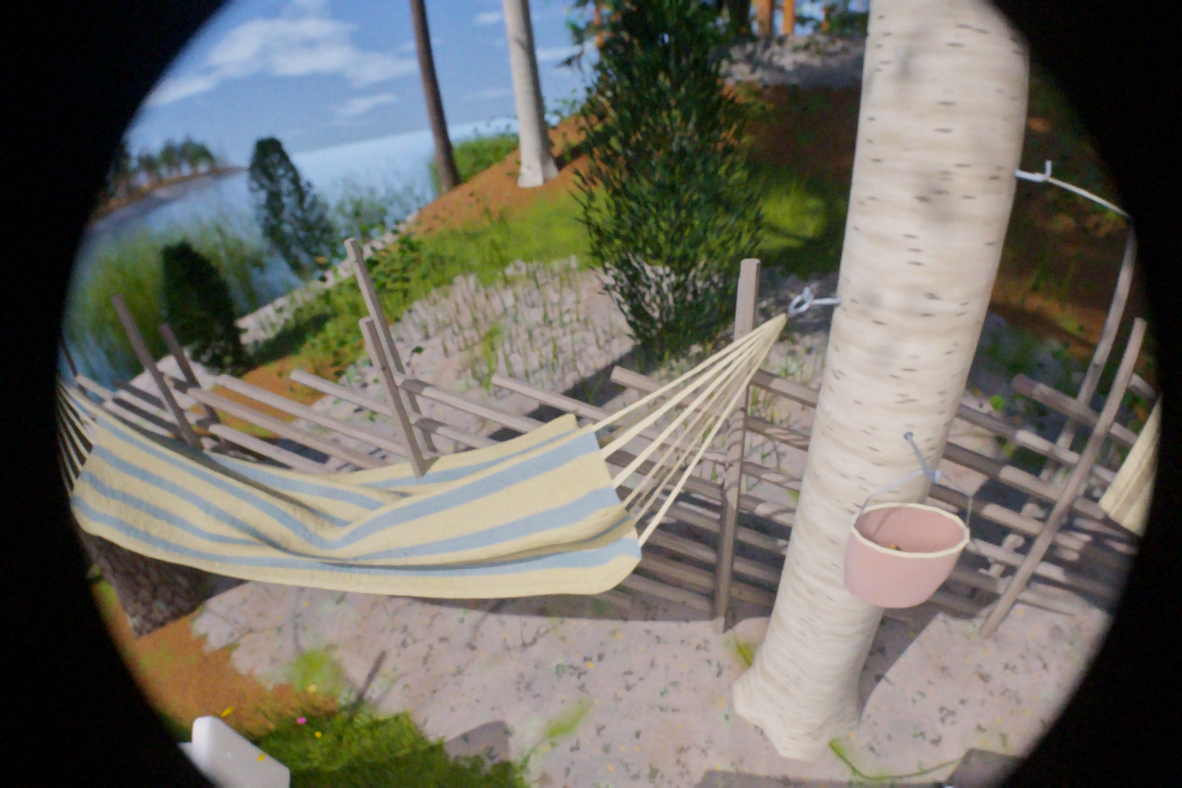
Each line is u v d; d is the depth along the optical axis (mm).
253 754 1057
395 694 1670
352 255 1302
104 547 1705
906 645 1643
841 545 988
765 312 3159
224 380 1582
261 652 1827
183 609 1977
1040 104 3922
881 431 818
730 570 1583
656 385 1313
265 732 1385
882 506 837
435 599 2028
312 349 3501
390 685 1701
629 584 1793
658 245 2439
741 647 1729
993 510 1356
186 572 2093
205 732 924
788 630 1245
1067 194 3119
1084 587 1470
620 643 1792
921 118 575
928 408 773
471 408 1454
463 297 3776
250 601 2055
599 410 1406
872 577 799
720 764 1397
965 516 2110
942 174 590
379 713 1609
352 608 2008
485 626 1900
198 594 2083
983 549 1445
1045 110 3798
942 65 528
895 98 591
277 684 1704
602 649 1778
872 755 1350
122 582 1792
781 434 1328
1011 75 510
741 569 1649
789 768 1359
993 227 621
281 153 4682
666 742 1473
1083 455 1154
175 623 1941
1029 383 1122
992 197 596
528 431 1461
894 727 1410
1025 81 530
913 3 514
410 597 2044
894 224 661
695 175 2117
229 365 3762
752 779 1348
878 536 887
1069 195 3118
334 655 1815
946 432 841
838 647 1151
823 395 921
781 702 1388
